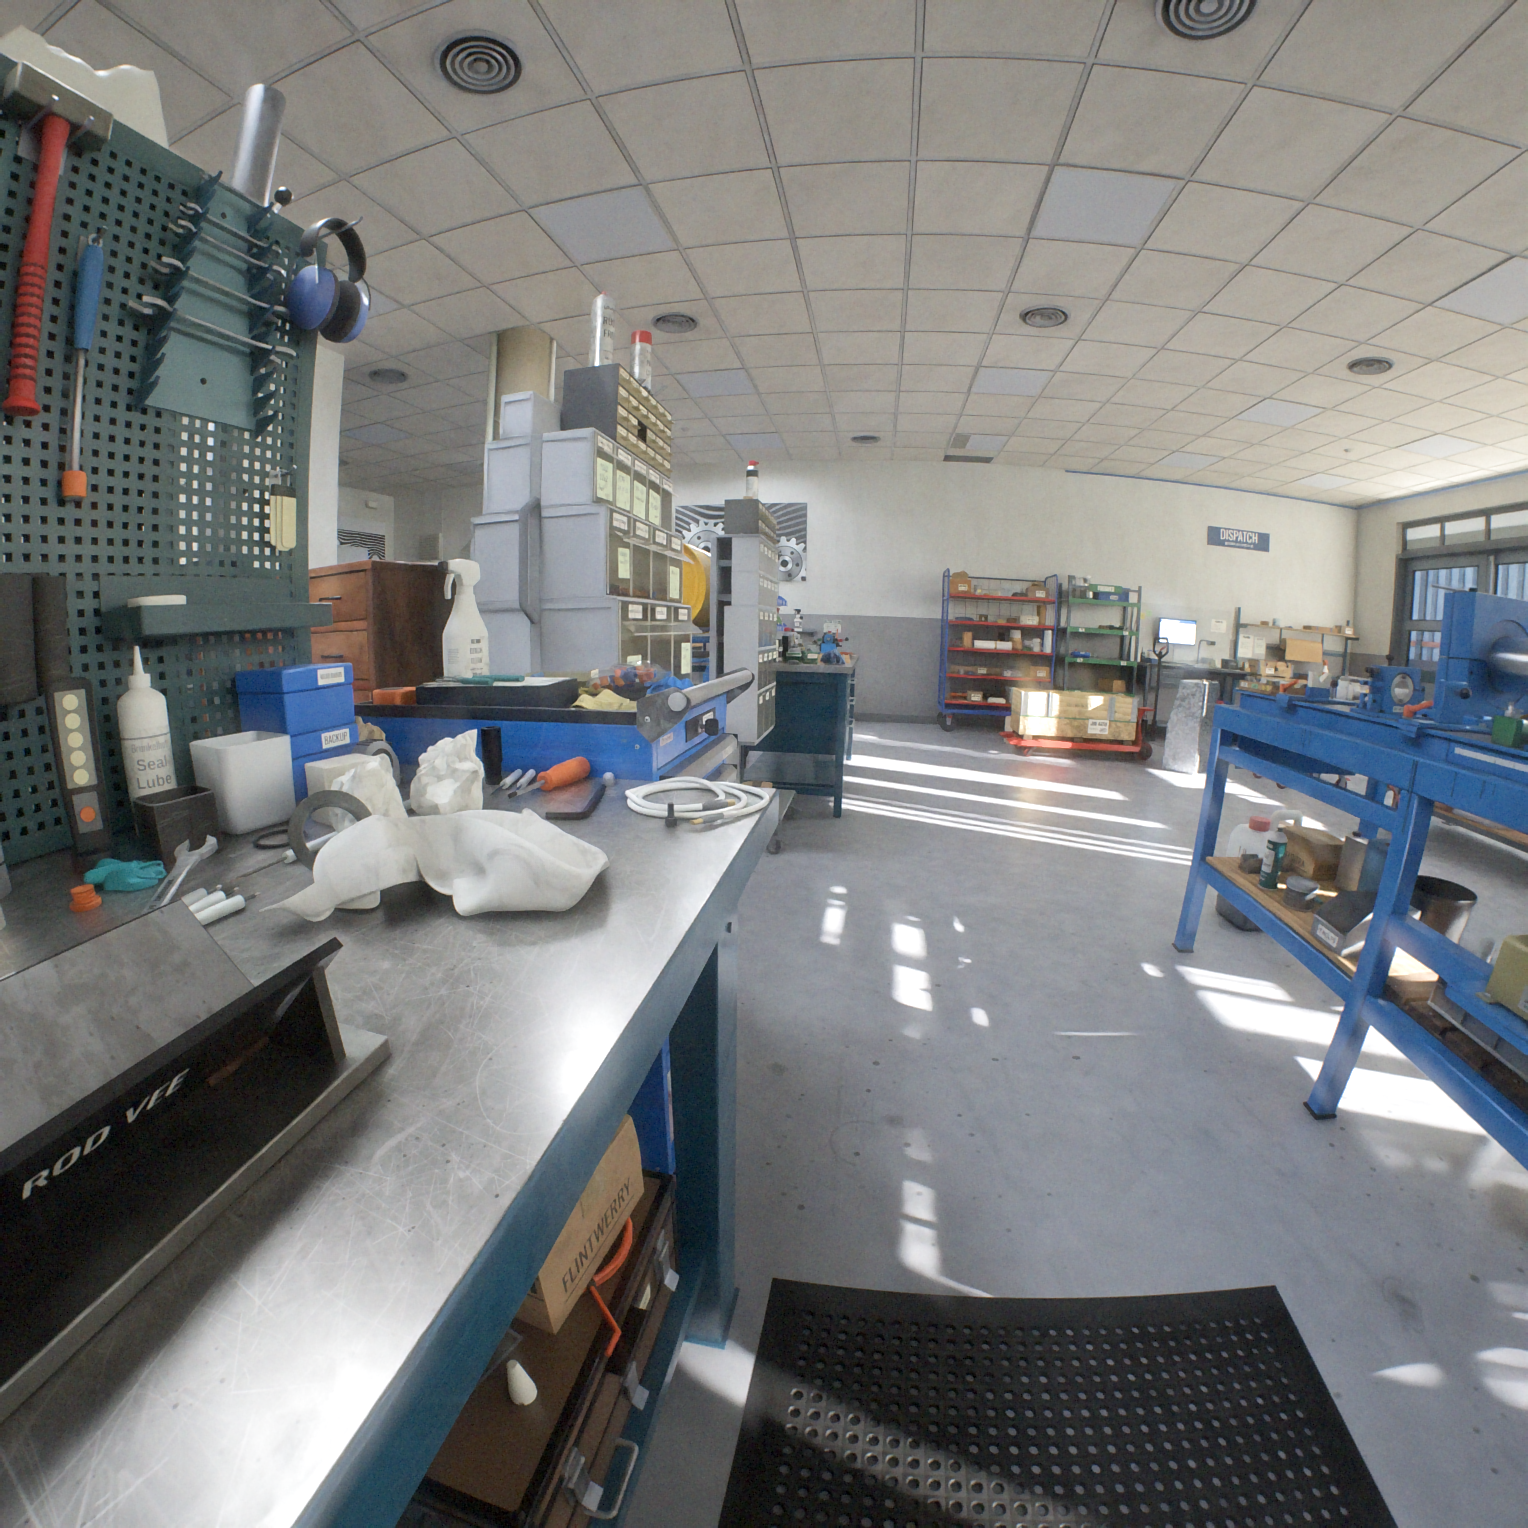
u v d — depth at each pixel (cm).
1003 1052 162.3
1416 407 321.7
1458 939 113.5
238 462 70.0
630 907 48.7
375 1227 18.7
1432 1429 46.4
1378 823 113.1
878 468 732.0
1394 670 119.4
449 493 844.5
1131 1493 52.0
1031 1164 120.9
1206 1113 127.6
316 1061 26.1
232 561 79.4
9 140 30.7
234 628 64.9
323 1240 17.6
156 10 94.5
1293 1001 168.1
